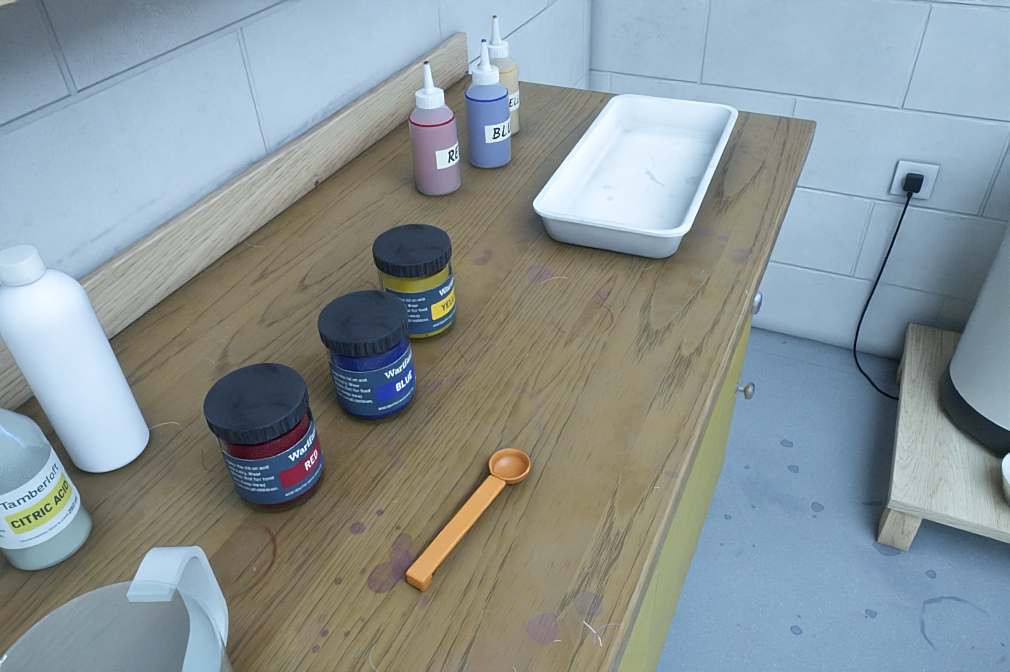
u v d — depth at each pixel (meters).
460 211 0.980
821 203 1.919
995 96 1.626
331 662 0.514
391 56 1.163
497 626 0.530
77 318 0.574
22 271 0.546
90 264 0.775
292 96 0.985
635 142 1.109
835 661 1.434
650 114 1.137
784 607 1.523
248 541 0.593
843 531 1.658
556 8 1.685
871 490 1.741
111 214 0.783
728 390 1.297
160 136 0.815
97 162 0.754
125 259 0.790
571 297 0.826
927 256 1.883
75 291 0.575
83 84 0.721
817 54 1.725
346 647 0.522
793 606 1.524
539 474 0.635
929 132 1.720
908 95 1.695
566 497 0.615
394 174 1.066
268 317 0.818
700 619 1.510
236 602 0.552
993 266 1.537
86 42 0.714
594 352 0.754
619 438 0.663
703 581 1.575
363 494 0.625
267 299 0.844
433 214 0.976
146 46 0.773
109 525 0.610
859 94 1.736
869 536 1.646
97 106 0.740
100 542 0.598
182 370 0.755
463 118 1.208
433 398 0.711
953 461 1.605
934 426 1.684
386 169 1.079
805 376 2.045
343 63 1.063
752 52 1.781
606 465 0.640
